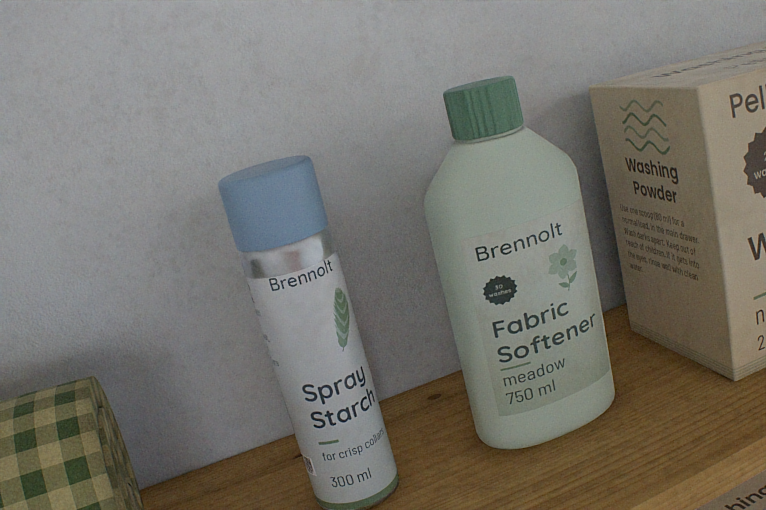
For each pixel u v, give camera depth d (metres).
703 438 0.440
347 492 0.458
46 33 0.480
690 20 0.634
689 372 0.518
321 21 0.537
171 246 0.532
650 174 0.513
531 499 0.431
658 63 0.630
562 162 0.456
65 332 0.519
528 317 0.459
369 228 0.576
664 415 0.476
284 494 0.502
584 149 0.622
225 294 0.550
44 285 0.509
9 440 0.365
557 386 0.474
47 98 0.488
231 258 0.547
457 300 0.463
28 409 0.383
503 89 0.437
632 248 0.565
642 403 0.497
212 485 0.535
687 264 0.503
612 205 0.574
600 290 0.651
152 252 0.529
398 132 0.569
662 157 0.494
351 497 0.459
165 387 0.548
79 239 0.511
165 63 0.509
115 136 0.507
